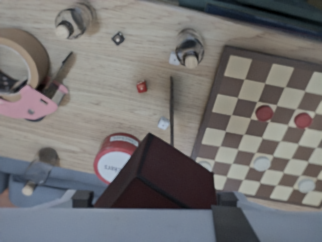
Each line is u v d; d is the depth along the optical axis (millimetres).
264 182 601
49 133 569
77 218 122
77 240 106
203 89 514
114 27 464
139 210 132
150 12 451
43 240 106
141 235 110
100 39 474
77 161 602
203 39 470
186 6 771
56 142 579
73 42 478
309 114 513
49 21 462
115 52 485
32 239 106
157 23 459
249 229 101
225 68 480
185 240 107
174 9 449
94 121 553
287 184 602
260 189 610
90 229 114
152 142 184
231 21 462
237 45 473
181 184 167
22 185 762
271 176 592
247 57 470
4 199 964
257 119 517
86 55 488
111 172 548
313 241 108
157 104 531
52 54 489
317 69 477
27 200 771
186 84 510
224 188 612
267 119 515
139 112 540
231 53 467
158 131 560
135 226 117
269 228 117
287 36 466
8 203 1052
